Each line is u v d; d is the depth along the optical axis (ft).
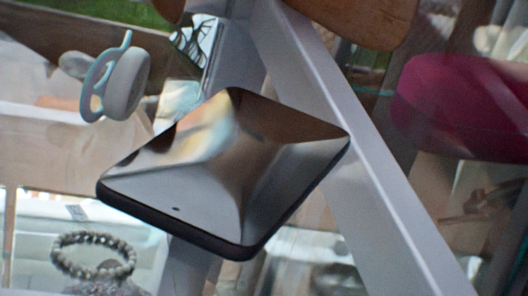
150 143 1.505
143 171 1.423
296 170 1.554
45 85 8.742
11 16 8.904
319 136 1.691
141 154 1.467
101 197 1.365
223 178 1.468
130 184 1.381
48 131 8.012
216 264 3.415
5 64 8.906
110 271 2.408
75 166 7.631
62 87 8.796
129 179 1.393
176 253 2.873
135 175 1.407
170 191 1.393
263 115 1.707
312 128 1.713
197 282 2.932
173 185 1.410
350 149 1.783
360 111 1.914
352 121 1.860
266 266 2.934
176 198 1.380
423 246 1.505
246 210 1.402
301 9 2.344
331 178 1.851
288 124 1.701
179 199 1.380
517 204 1.643
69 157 7.729
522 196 1.632
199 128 1.596
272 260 2.911
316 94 2.001
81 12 9.105
